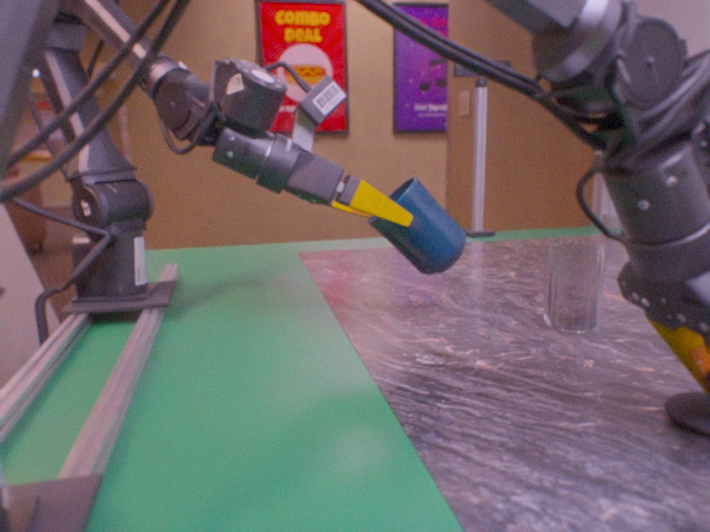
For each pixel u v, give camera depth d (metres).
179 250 1.232
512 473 0.394
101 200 0.708
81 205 0.727
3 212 2.575
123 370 0.545
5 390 0.497
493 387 0.529
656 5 1.245
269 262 1.095
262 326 0.720
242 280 0.958
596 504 0.359
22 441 0.451
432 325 0.706
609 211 1.421
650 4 1.262
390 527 0.344
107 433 0.422
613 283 0.889
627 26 0.324
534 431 0.449
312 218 4.484
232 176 4.289
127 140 4.083
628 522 0.342
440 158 4.602
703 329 0.389
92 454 0.392
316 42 4.206
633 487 0.376
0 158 0.260
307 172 0.609
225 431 0.461
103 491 0.385
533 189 2.275
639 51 0.329
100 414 0.453
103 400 0.474
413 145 4.532
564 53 0.327
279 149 0.618
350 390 0.532
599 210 1.420
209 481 0.394
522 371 0.564
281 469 0.407
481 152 1.306
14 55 0.237
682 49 0.339
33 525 0.311
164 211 4.239
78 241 0.743
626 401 0.497
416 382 0.543
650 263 0.390
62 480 0.352
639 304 0.452
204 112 0.593
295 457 0.422
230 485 0.389
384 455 0.422
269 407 0.501
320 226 4.511
